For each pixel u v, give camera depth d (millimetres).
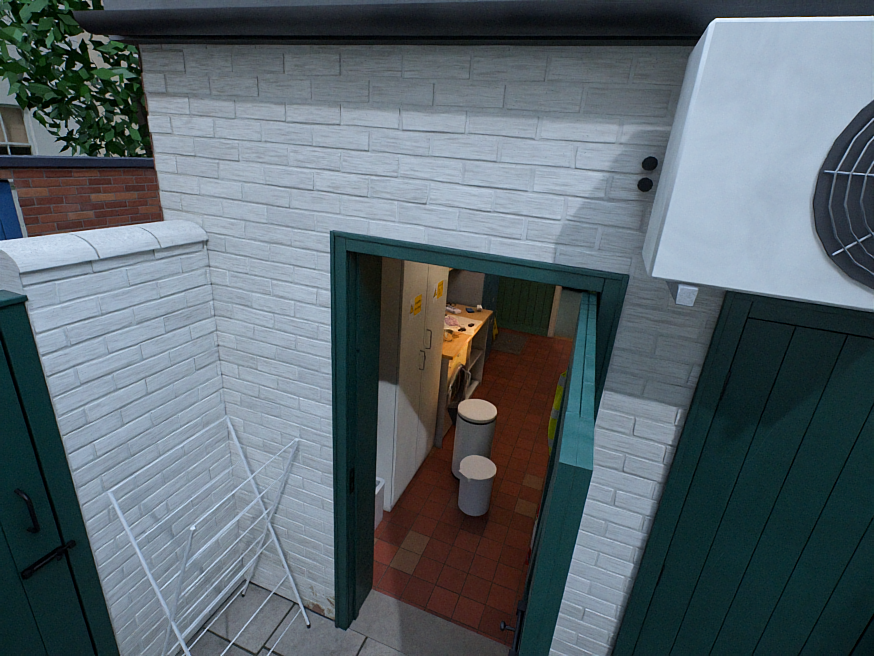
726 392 1347
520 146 1339
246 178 1723
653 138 1211
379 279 1928
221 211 1816
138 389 1724
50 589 1558
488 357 5698
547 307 6425
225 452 2246
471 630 2417
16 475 1392
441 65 1344
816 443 1303
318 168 1599
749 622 1553
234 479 2332
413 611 2491
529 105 1294
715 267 901
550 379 5270
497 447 3958
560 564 644
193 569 2187
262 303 1888
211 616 2399
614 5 1005
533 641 708
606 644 1809
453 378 3821
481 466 3177
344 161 1555
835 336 1205
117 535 1765
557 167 1323
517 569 2801
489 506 3283
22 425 1381
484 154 1380
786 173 814
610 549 1658
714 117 826
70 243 1434
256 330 1948
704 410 1362
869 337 1182
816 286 851
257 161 1682
